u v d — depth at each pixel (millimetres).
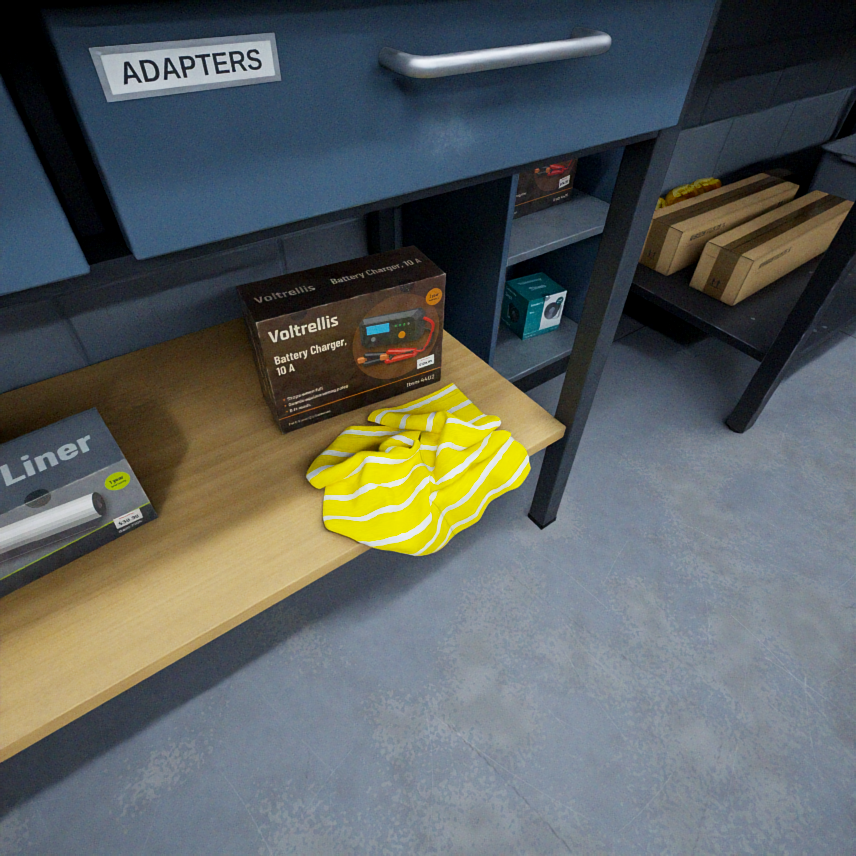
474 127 400
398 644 906
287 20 289
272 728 810
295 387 803
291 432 855
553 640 919
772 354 1141
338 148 347
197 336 1029
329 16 300
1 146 251
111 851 701
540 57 352
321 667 875
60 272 295
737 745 812
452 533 822
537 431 873
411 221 1189
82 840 708
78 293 916
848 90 2140
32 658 595
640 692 862
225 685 851
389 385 899
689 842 726
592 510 1117
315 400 839
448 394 924
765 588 1001
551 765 786
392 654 894
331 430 860
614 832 731
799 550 1063
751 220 1357
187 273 1006
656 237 1358
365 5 307
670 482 1178
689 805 756
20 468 633
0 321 872
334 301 744
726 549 1059
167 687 847
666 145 584
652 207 638
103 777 759
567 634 927
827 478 1200
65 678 581
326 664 879
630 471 1197
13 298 308
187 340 1019
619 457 1226
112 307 962
